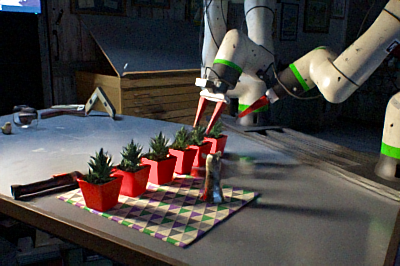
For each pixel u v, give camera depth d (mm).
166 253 758
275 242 806
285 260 740
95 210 932
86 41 3683
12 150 1431
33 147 1475
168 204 972
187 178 1157
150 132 1742
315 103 5724
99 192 898
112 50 3144
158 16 4153
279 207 976
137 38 3433
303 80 1229
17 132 1703
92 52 3742
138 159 1008
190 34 3897
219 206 965
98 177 958
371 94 5887
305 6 5831
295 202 1008
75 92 3707
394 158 1067
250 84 1693
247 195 1037
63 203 979
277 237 826
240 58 1277
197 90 3484
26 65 5568
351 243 806
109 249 811
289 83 1241
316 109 5772
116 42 3252
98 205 917
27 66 5579
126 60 3121
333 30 6475
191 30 3969
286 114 5317
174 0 4199
